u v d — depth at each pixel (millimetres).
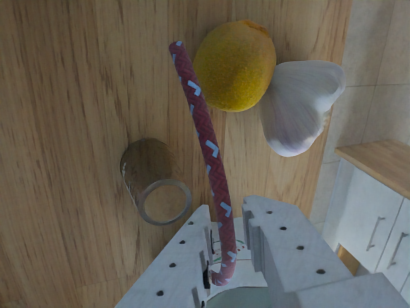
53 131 189
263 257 93
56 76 176
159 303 69
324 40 228
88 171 209
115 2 170
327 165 1612
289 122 192
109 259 247
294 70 191
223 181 94
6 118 176
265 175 266
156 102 205
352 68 1394
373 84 1483
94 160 207
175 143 223
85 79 183
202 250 86
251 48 165
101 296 262
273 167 265
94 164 208
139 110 203
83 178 210
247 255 185
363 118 1559
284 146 200
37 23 161
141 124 208
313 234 83
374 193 1367
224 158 243
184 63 96
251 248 99
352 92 1456
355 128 1569
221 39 166
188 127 221
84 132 196
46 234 218
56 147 194
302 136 191
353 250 1534
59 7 161
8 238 208
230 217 97
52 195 207
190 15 188
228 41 165
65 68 176
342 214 1581
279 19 209
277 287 74
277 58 221
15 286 227
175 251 86
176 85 204
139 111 203
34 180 198
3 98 171
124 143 209
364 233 1451
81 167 206
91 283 251
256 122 239
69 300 251
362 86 1463
